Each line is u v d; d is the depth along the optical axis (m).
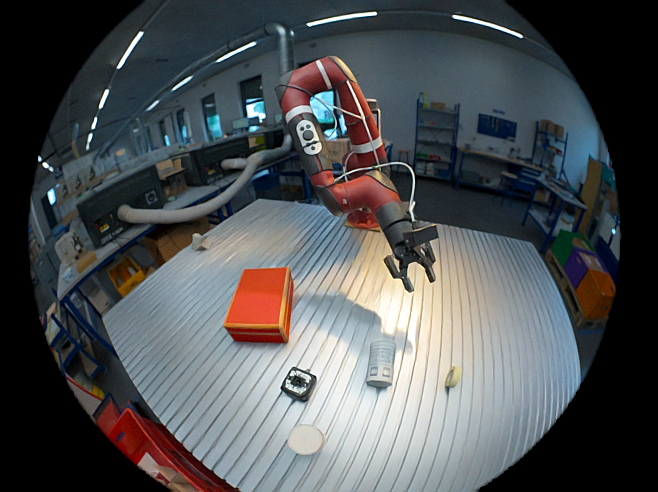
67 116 1.489
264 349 0.506
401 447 0.262
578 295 0.895
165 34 1.571
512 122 2.778
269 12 2.031
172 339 0.506
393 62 3.292
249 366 0.459
